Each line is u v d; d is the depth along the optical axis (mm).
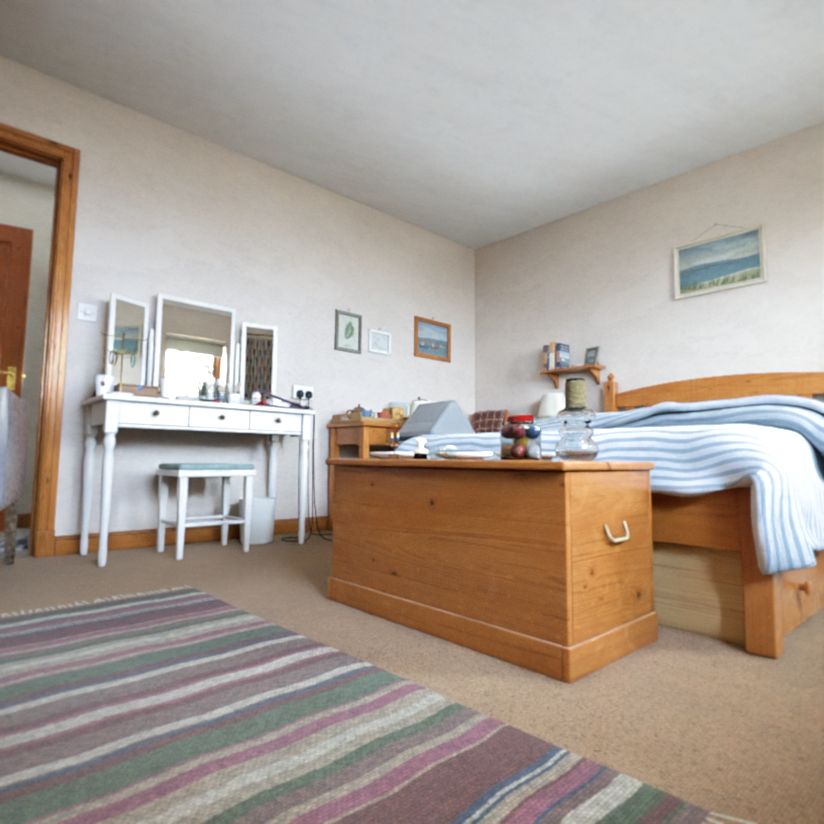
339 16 2335
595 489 1299
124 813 722
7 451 1882
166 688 1113
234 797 759
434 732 945
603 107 2917
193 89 2809
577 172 3576
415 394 4301
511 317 4546
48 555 2576
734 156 3345
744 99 2841
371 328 4035
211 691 1102
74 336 2724
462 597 1415
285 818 716
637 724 991
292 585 2046
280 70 2664
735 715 1030
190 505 3062
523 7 2279
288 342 3552
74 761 844
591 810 739
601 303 3943
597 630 1267
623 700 1090
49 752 868
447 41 2469
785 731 971
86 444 2662
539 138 3203
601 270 3961
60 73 2702
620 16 2320
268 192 3518
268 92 2826
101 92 2839
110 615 1623
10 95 2602
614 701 1085
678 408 2105
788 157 3130
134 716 992
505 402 4532
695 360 3433
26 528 3567
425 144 3277
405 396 4227
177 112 2997
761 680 1197
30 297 3710
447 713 1018
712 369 3356
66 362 2693
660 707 1060
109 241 2859
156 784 787
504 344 4582
